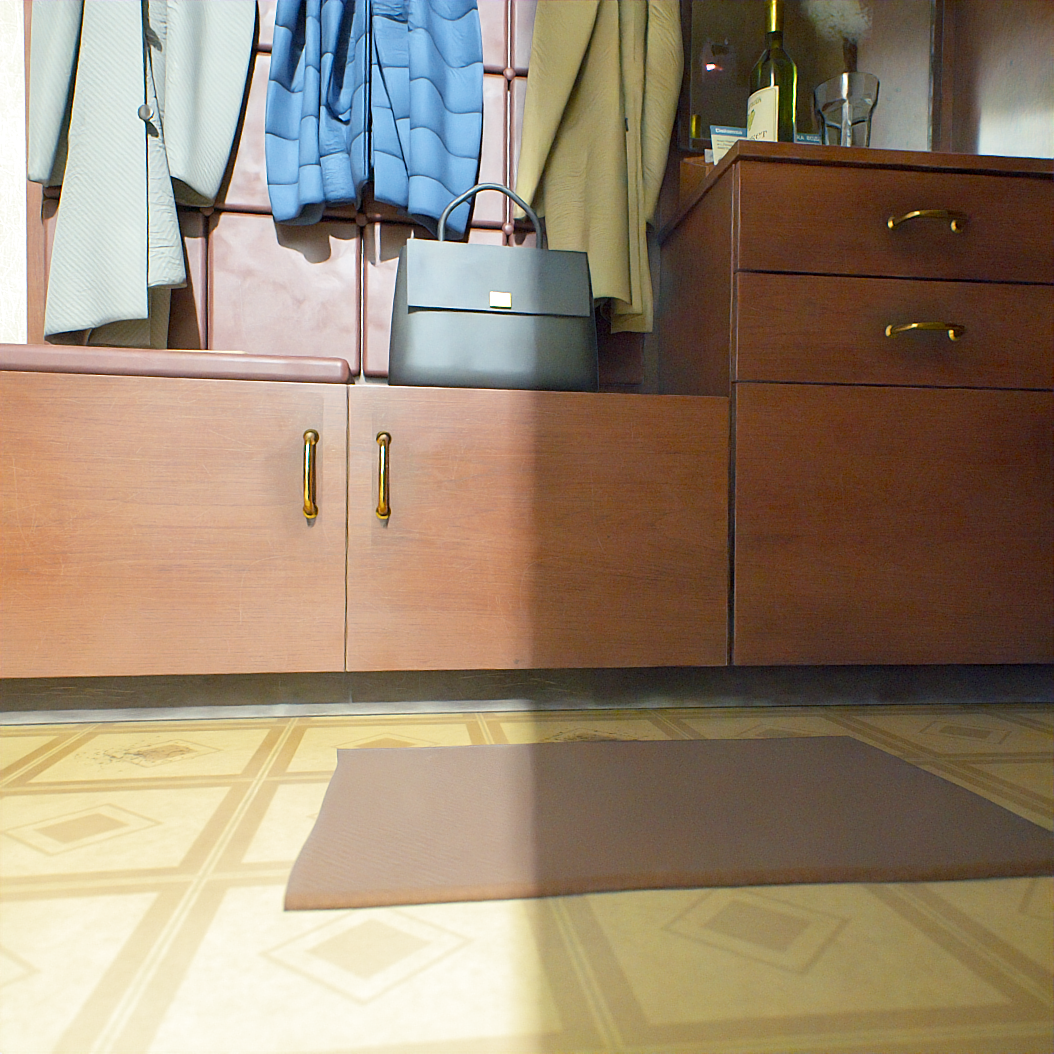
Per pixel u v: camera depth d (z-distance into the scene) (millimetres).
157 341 1372
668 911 582
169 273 1264
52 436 1070
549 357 1190
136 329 1324
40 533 1068
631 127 1391
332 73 1357
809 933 554
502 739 1057
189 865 658
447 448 1139
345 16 1404
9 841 710
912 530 1235
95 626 1077
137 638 1084
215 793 835
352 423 1122
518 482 1153
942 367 1241
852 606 1221
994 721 1199
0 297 1415
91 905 590
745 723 1161
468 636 1143
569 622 1163
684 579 1186
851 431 1221
